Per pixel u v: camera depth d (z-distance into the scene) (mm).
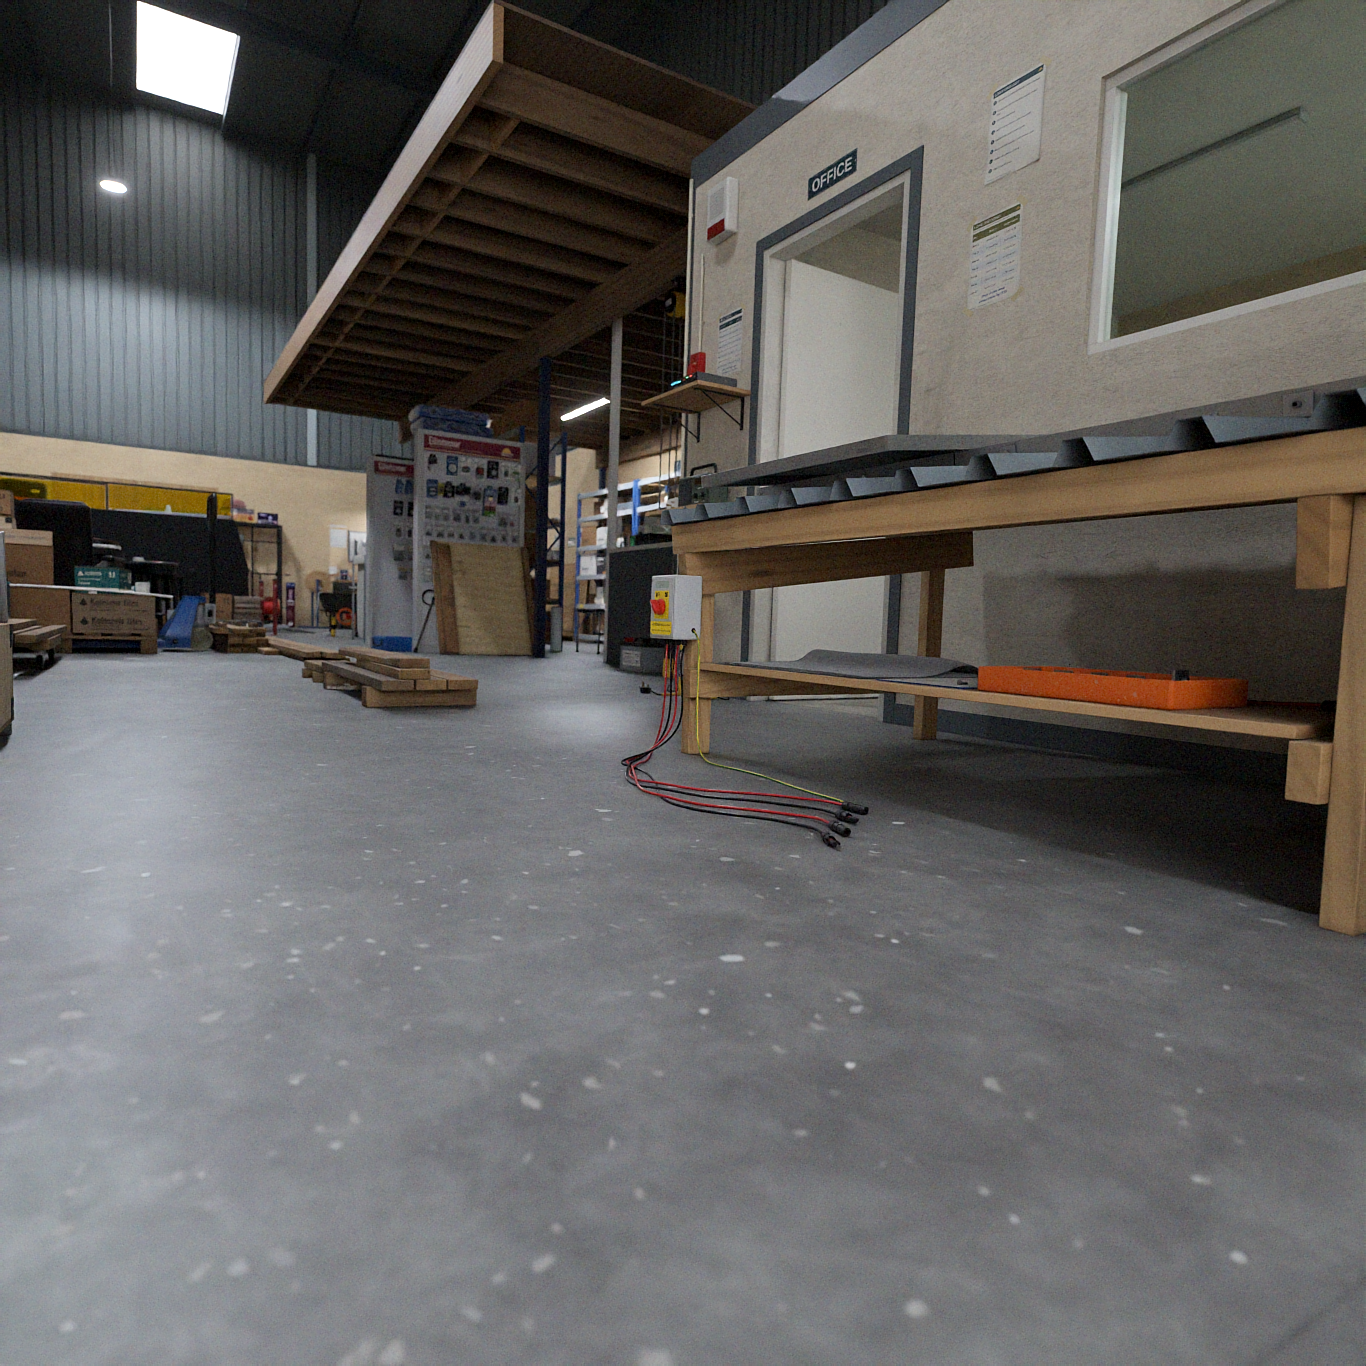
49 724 2623
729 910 1130
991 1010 861
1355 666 1110
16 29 13151
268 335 16138
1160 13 2501
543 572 7722
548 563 9488
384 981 881
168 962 913
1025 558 2876
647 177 5286
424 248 6328
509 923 1057
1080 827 1684
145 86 14423
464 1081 698
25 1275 489
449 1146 614
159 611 8787
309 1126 633
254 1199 554
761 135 4054
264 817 1551
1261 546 2280
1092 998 898
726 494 4137
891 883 1273
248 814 1569
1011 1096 704
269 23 12412
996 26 2966
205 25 12858
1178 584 2459
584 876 1258
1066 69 2747
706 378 4034
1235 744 2336
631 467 12448
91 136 14611
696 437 4515
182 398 15518
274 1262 502
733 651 4276
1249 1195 592
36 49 13599
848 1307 482
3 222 14113
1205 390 2396
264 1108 654
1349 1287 513
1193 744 2422
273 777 1916
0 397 14242
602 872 1280
